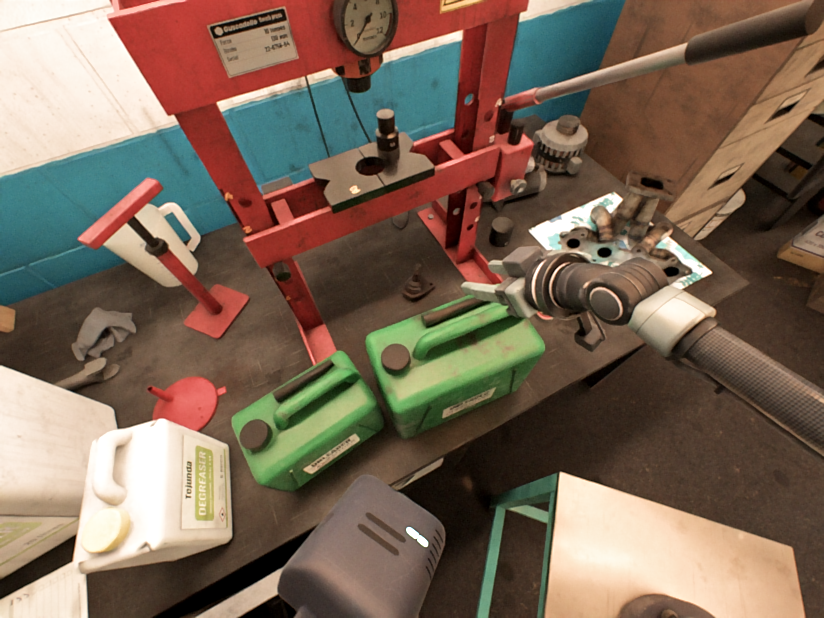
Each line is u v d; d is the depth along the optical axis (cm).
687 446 148.6
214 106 43.6
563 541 63.3
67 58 70.6
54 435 62.0
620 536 63.3
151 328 93.8
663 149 102.0
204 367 87.3
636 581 60.0
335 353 68.7
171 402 76.3
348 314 93.2
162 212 90.6
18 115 73.7
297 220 61.5
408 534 18.6
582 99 145.1
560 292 34.4
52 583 65.9
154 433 56.1
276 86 91.2
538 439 152.7
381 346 62.1
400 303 94.2
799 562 127.4
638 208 92.4
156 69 37.6
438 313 62.5
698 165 95.6
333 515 18.7
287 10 38.8
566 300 34.2
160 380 86.1
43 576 66.8
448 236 98.0
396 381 58.7
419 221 109.1
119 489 50.7
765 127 94.4
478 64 62.4
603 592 59.5
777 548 61.4
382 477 72.9
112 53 73.0
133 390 85.1
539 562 130.8
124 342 92.0
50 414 63.7
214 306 91.6
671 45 90.0
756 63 77.3
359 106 105.1
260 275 101.2
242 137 97.2
